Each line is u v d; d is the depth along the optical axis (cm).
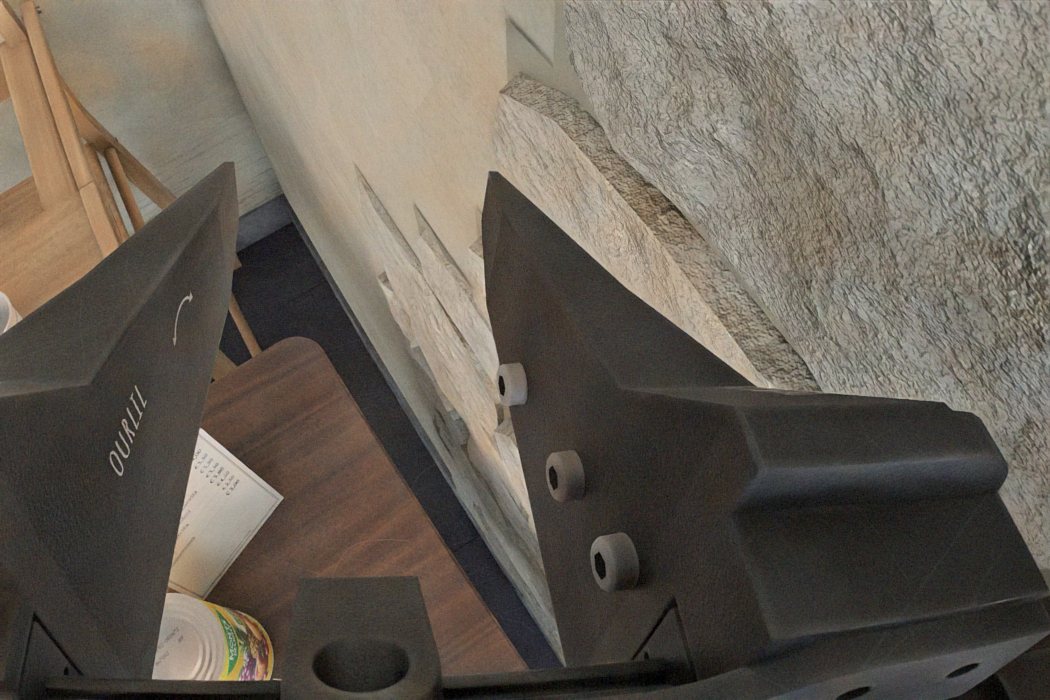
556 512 10.1
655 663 7.0
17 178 111.1
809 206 11.4
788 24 9.8
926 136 8.6
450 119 27.0
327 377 63.9
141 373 8.2
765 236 13.0
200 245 9.8
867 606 5.5
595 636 9.1
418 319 56.4
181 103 120.2
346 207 68.2
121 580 8.0
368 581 6.2
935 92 8.1
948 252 9.1
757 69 10.9
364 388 144.3
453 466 102.0
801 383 14.2
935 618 5.6
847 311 11.8
